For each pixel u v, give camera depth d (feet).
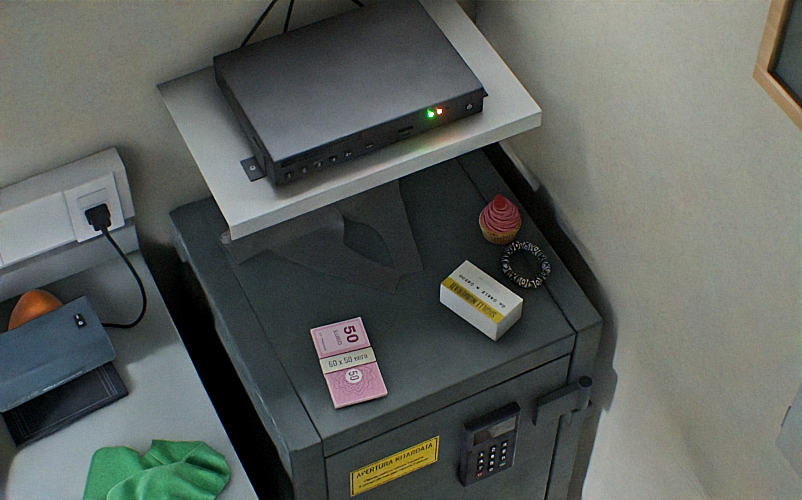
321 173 6.086
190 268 7.055
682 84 5.440
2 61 5.884
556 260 6.909
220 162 6.130
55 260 6.920
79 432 6.470
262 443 6.902
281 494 6.944
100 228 6.504
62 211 6.525
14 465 6.351
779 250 5.201
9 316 6.895
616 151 6.209
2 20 5.718
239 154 6.159
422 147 6.182
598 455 7.768
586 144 6.475
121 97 6.393
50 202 6.441
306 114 6.057
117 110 6.442
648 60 5.626
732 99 5.130
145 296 6.675
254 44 6.343
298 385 6.448
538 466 7.581
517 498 7.774
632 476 7.403
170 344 6.791
